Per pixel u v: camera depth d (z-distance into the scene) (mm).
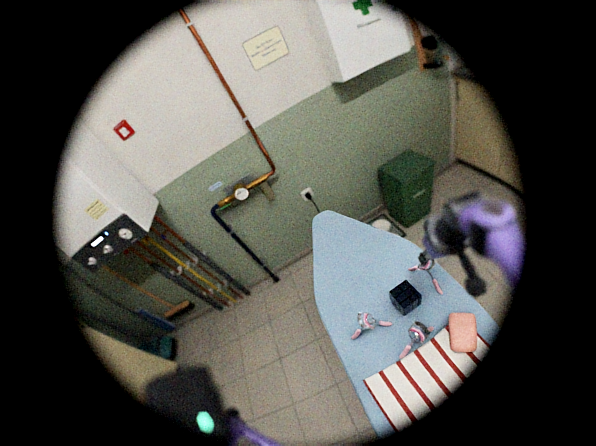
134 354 1280
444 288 512
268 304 1736
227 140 1155
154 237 1345
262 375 1359
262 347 1502
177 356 1737
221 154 1188
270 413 1170
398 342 480
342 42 895
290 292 1725
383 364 462
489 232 182
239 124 1127
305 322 1501
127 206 921
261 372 1376
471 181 1657
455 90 1396
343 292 632
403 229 1665
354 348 515
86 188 758
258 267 1814
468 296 471
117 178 943
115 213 859
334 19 826
